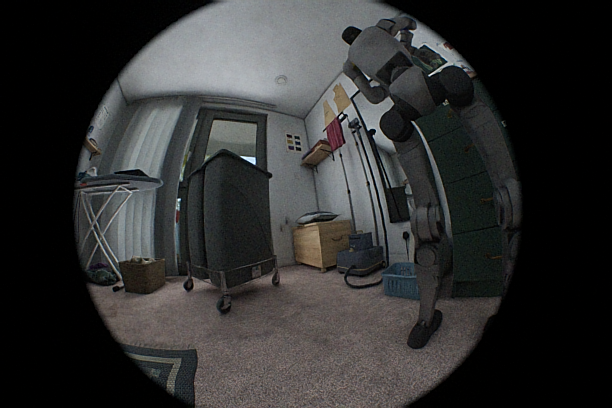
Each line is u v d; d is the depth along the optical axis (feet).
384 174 3.322
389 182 3.202
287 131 6.512
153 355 0.399
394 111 0.913
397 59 0.667
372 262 2.875
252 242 2.607
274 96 5.447
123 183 1.807
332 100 4.981
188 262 2.499
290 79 4.571
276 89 5.044
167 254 2.980
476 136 0.389
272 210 5.325
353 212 4.121
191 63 2.557
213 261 2.048
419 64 1.534
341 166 4.915
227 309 1.720
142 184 2.261
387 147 3.133
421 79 0.538
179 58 2.077
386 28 0.536
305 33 2.440
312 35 2.522
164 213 3.133
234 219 2.306
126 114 2.334
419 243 0.859
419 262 0.832
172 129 3.545
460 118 0.508
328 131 4.431
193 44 1.816
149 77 2.011
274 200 5.447
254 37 2.386
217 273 1.989
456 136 0.879
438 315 0.735
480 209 0.721
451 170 1.036
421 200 0.953
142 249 2.542
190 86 3.572
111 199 2.104
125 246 2.198
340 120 4.265
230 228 2.197
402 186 2.869
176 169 3.607
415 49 0.741
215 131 7.801
